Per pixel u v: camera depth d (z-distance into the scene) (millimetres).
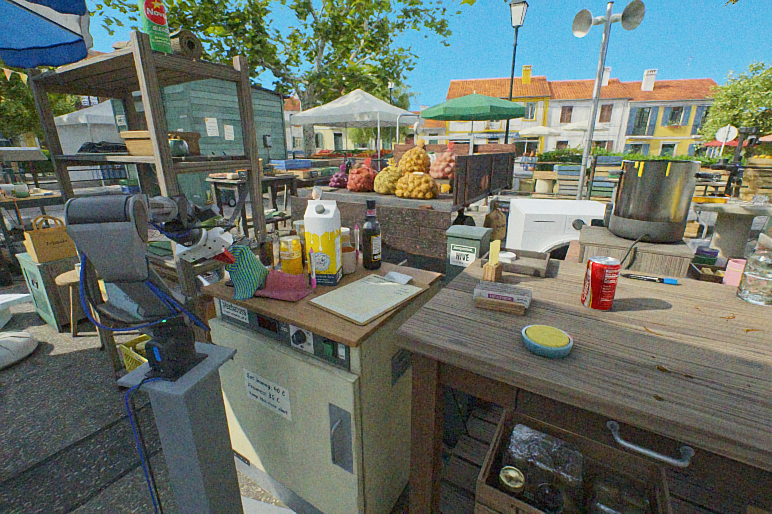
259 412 1076
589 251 1182
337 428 884
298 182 5215
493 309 801
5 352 1977
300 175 4891
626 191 1168
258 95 7920
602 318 765
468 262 1194
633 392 535
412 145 4630
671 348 651
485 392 682
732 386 550
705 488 1048
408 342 695
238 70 1183
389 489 1091
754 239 4638
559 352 613
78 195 8420
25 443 1477
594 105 5050
